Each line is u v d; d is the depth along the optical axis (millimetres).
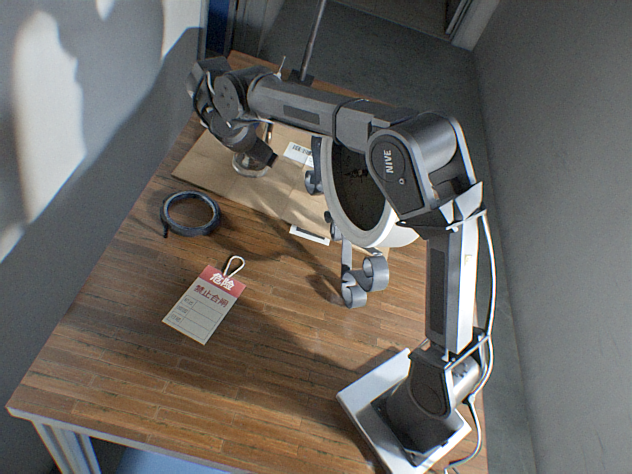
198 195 812
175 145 891
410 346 746
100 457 1301
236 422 602
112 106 945
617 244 1558
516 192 2329
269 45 2938
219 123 676
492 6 3445
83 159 886
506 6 3241
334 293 772
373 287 663
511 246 2223
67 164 828
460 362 551
